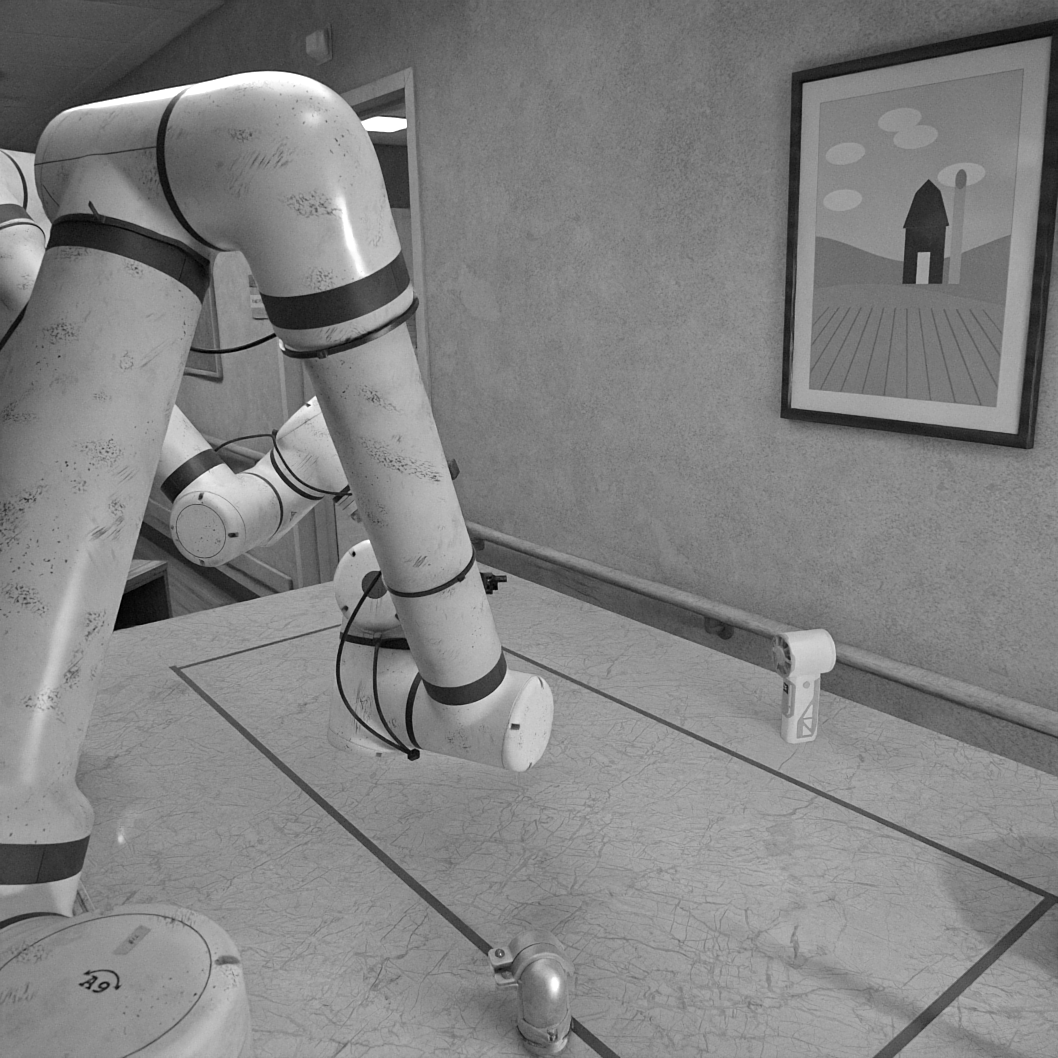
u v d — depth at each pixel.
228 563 4.842
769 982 0.914
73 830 0.618
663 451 2.185
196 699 1.591
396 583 0.835
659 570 2.267
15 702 0.598
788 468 1.908
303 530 4.002
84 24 3.903
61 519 0.618
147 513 5.975
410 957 0.964
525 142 2.382
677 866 1.106
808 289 1.779
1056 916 0.989
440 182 2.715
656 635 1.828
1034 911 0.998
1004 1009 0.864
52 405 0.624
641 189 2.093
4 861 0.573
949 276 1.553
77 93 5.259
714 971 0.932
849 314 1.718
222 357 4.392
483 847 1.154
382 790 1.291
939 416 1.612
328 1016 0.885
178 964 0.519
